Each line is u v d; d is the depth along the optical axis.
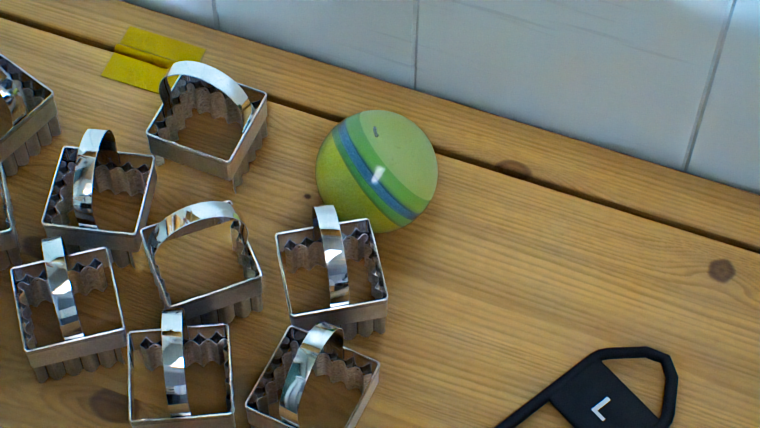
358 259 1.053
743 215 1.078
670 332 1.029
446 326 1.030
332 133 1.033
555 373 1.013
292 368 0.917
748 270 1.055
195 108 1.122
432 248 1.062
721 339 1.027
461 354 1.019
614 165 1.099
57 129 1.103
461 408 0.999
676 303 1.041
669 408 0.989
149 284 1.045
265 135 1.107
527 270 1.053
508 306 1.039
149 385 1.006
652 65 1.038
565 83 1.085
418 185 1.020
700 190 1.089
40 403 0.998
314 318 0.991
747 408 1.001
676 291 1.046
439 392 1.005
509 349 1.022
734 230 1.072
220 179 1.090
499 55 1.086
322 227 0.964
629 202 1.083
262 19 1.150
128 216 1.073
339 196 1.020
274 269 1.052
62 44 1.152
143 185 1.069
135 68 1.140
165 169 1.094
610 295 1.044
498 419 0.995
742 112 1.044
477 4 1.053
